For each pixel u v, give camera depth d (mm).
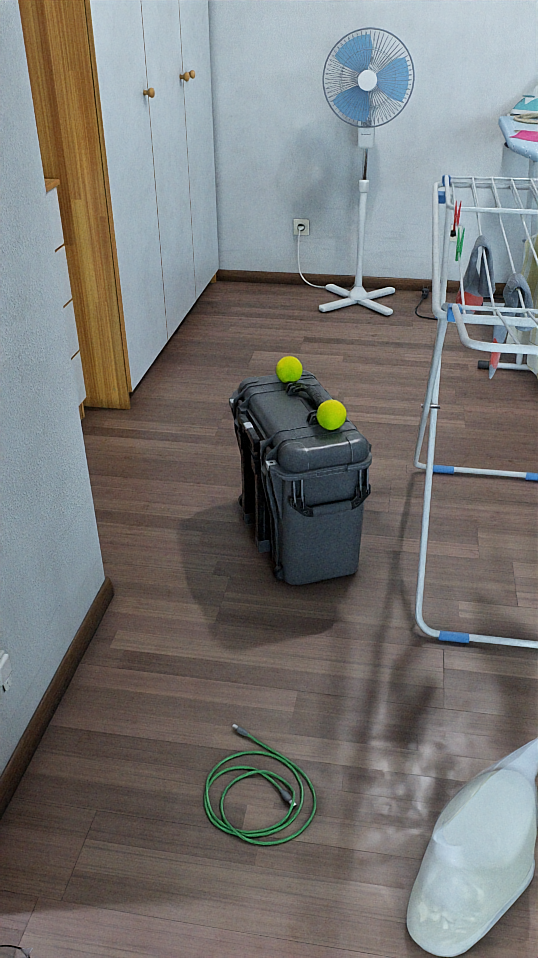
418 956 1368
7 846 1549
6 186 1434
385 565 2266
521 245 3955
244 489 2322
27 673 1702
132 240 2888
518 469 2686
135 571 2255
